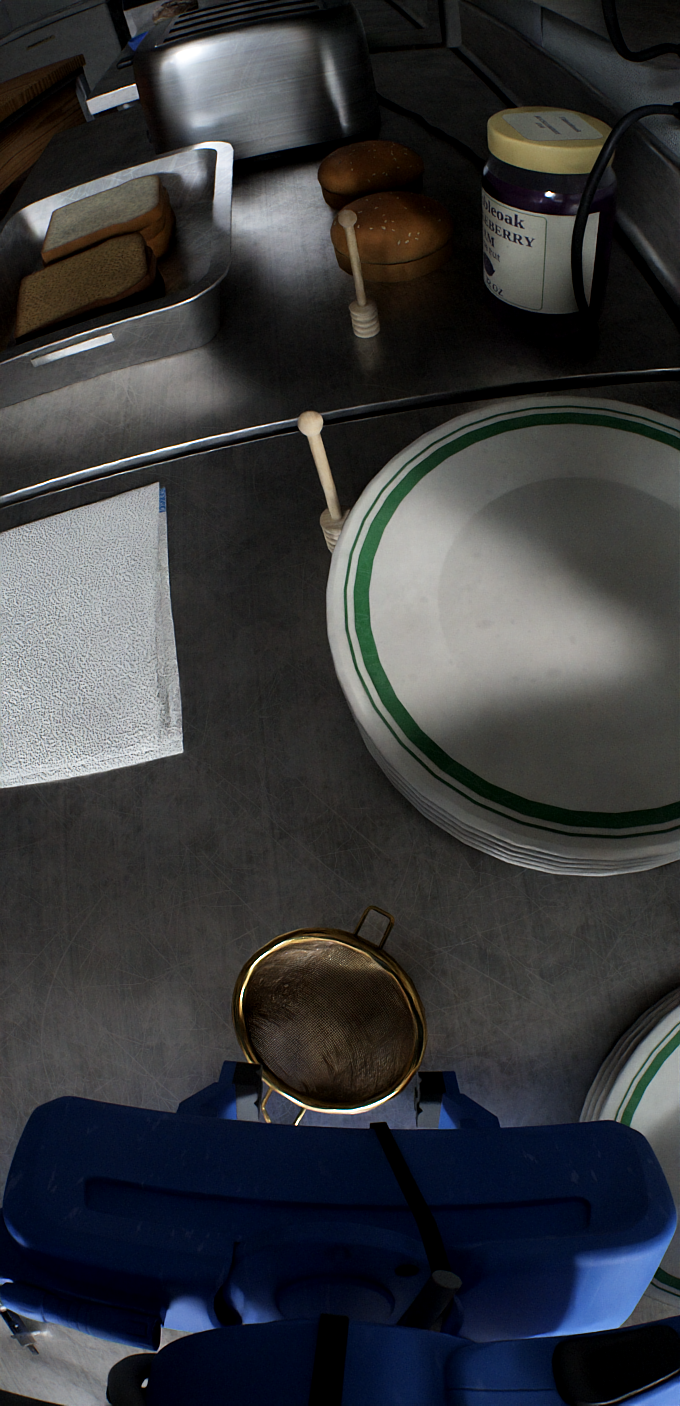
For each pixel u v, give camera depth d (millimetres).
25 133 940
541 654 334
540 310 455
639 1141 193
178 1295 133
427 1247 141
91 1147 177
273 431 484
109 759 391
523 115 357
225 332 524
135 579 428
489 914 341
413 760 309
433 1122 240
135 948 350
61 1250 132
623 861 294
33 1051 332
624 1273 138
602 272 434
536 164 350
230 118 583
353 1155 191
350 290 530
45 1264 132
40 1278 129
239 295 543
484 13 658
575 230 363
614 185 372
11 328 574
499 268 441
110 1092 321
